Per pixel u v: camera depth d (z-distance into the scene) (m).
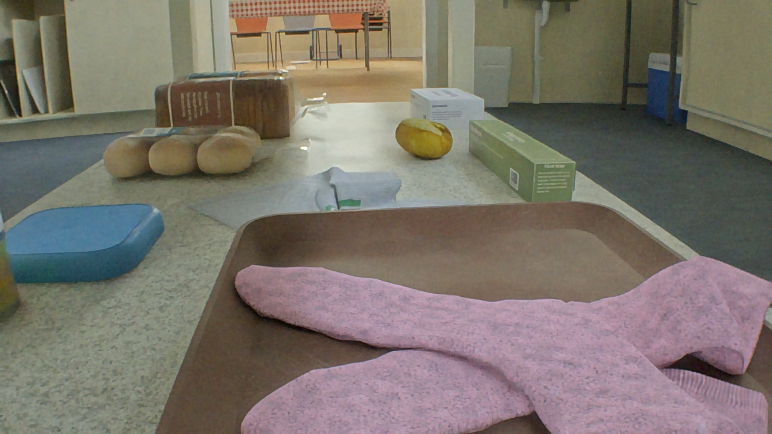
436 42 3.223
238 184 0.804
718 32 2.225
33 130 2.687
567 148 2.147
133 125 2.730
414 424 0.248
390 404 0.263
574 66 3.335
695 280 0.298
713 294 0.286
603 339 0.296
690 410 0.221
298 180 0.806
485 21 3.215
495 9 3.196
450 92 1.269
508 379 0.274
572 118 2.832
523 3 3.194
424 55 3.296
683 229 1.292
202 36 2.899
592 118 2.842
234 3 5.274
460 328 0.314
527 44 3.274
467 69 1.525
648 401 0.235
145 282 0.497
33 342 0.392
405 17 8.011
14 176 1.938
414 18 8.025
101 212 0.612
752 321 0.296
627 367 0.268
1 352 0.375
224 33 3.116
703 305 0.281
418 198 0.717
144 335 0.409
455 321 0.325
